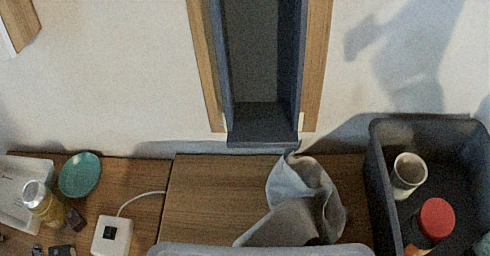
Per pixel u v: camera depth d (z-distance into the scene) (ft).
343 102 1.508
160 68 1.392
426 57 1.231
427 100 1.446
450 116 1.526
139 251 1.492
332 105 1.530
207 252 1.022
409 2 1.028
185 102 1.563
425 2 1.010
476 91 1.345
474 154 1.441
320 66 1.266
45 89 1.506
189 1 1.054
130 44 1.282
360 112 1.556
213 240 1.476
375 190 1.394
